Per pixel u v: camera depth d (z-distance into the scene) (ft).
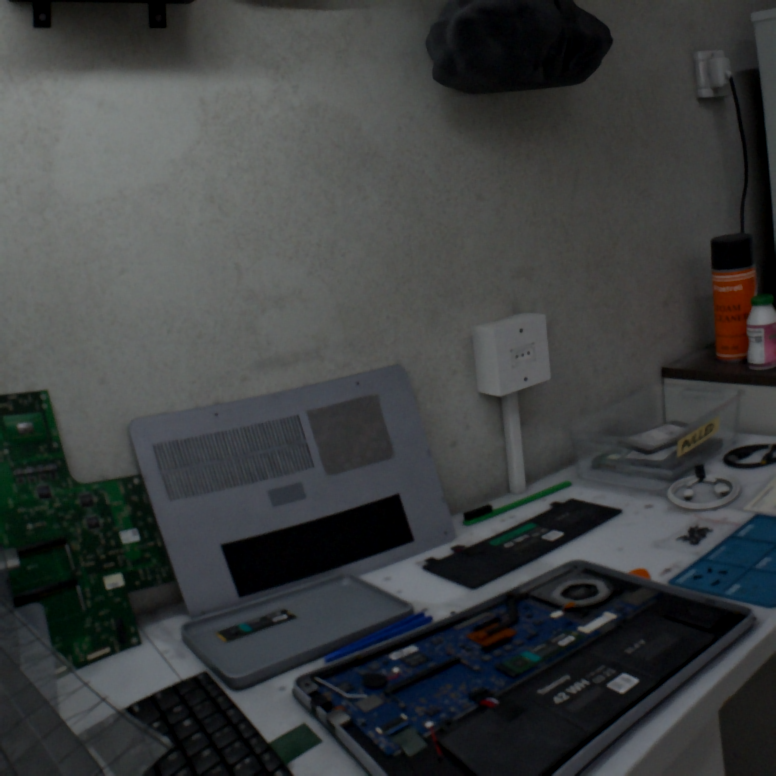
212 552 2.333
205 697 1.798
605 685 1.730
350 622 2.221
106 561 2.109
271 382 2.750
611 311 3.854
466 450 3.215
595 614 2.133
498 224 3.499
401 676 1.867
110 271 2.468
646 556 2.532
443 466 3.132
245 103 2.871
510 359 3.260
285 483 2.607
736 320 3.889
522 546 2.715
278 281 2.840
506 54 3.117
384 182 3.180
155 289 2.554
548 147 3.742
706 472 3.214
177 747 1.633
